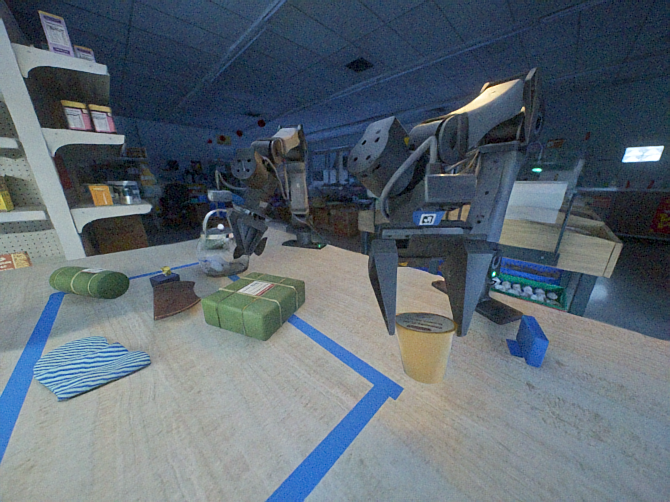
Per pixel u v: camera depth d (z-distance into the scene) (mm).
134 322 444
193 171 8676
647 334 1511
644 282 2286
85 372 321
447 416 266
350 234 4126
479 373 325
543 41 3274
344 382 311
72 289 518
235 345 382
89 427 254
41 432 248
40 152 954
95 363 329
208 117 7197
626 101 4688
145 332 414
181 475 212
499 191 432
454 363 343
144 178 4597
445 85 4807
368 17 2800
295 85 4804
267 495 199
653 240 3652
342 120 7600
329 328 426
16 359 351
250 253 560
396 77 4434
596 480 208
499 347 376
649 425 254
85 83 1190
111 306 500
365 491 201
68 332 414
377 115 7020
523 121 399
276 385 307
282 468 218
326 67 4041
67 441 240
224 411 272
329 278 644
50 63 934
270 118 7222
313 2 2561
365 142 267
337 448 234
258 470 216
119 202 1394
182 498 197
